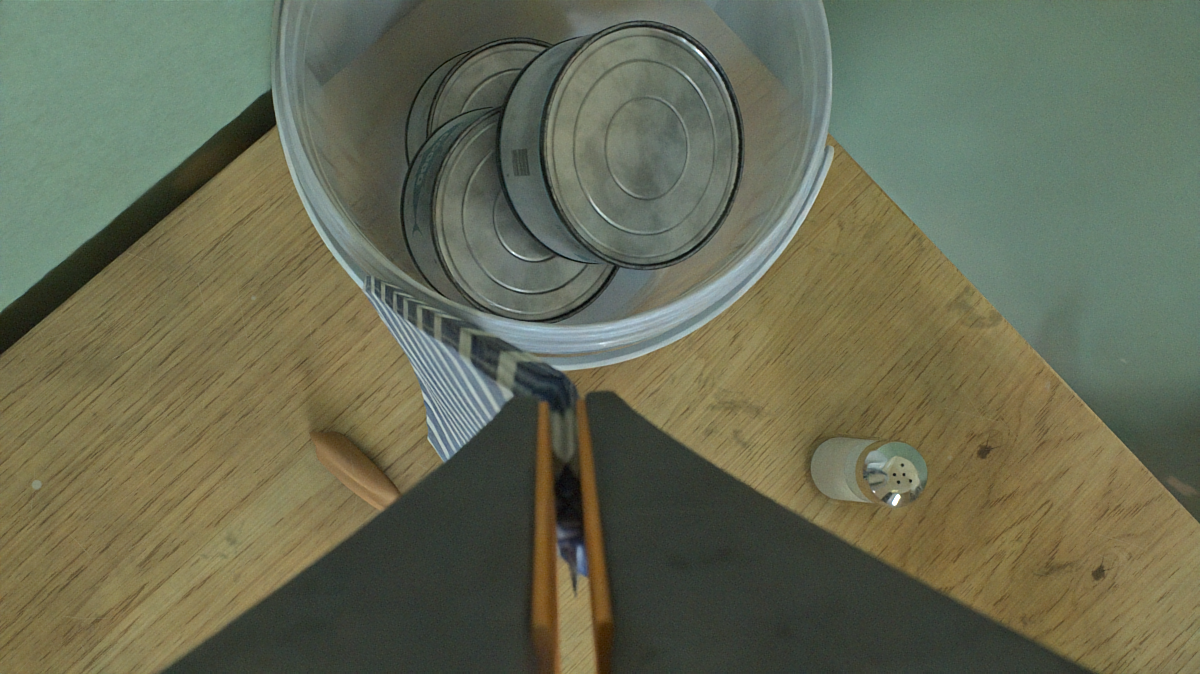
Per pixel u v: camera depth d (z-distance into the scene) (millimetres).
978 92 960
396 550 74
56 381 490
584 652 499
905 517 521
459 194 392
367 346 506
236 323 501
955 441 528
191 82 458
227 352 499
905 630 60
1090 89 838
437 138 413
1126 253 962
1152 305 991
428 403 414
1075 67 832
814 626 61
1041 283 1124
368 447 500
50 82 381
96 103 415
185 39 426
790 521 75
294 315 504
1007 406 533
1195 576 532
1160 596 529
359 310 508
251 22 455
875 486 438
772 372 524
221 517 490
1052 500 530
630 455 90
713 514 77
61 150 423
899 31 988
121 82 416
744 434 519
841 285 532
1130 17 749
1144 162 851
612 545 74
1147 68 772
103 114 425
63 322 494
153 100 446
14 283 484
